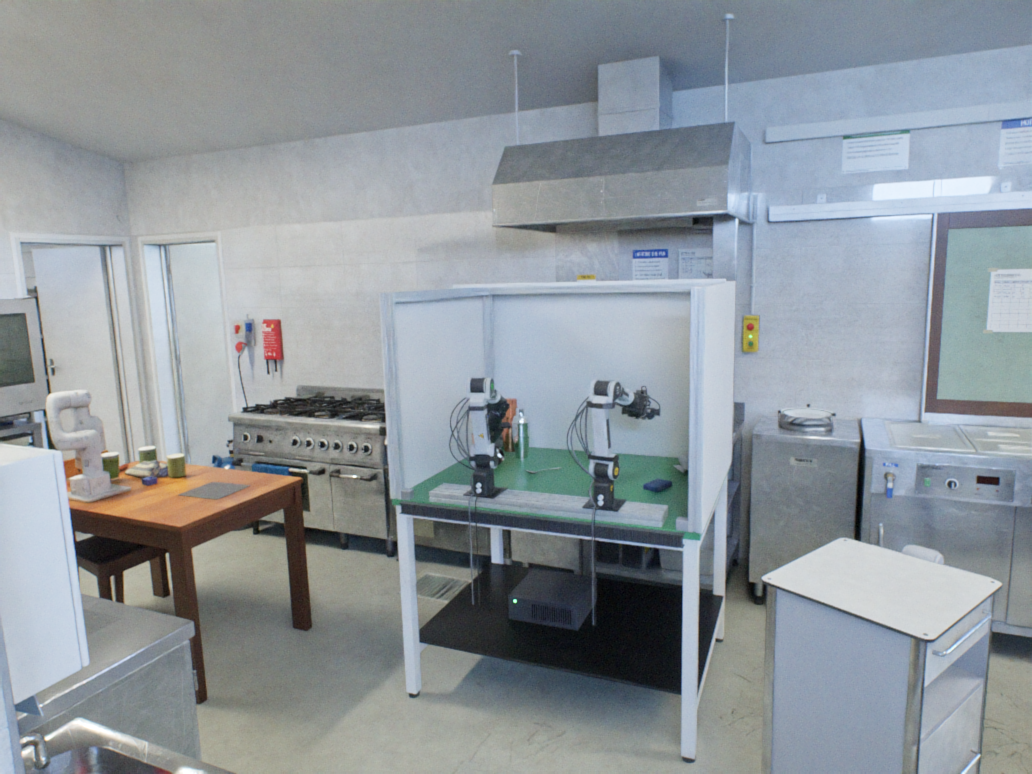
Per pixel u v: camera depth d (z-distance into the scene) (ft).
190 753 5.746
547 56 11.747
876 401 12.170
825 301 12.257
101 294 19.252
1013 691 9.247
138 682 5.281
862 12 9.982
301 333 17.166
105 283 19.221
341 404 15.476
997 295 11.090
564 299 10.927
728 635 10.851
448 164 14.849
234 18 11.105
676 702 9.206
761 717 8.852
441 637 9.509
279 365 17.612
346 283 16.383
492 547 11.906
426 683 9.789
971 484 9.762
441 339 10.112
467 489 8.899
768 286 12.603
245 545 15.084
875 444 10.422
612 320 10.688
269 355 17.468
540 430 11.429
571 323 10.944
